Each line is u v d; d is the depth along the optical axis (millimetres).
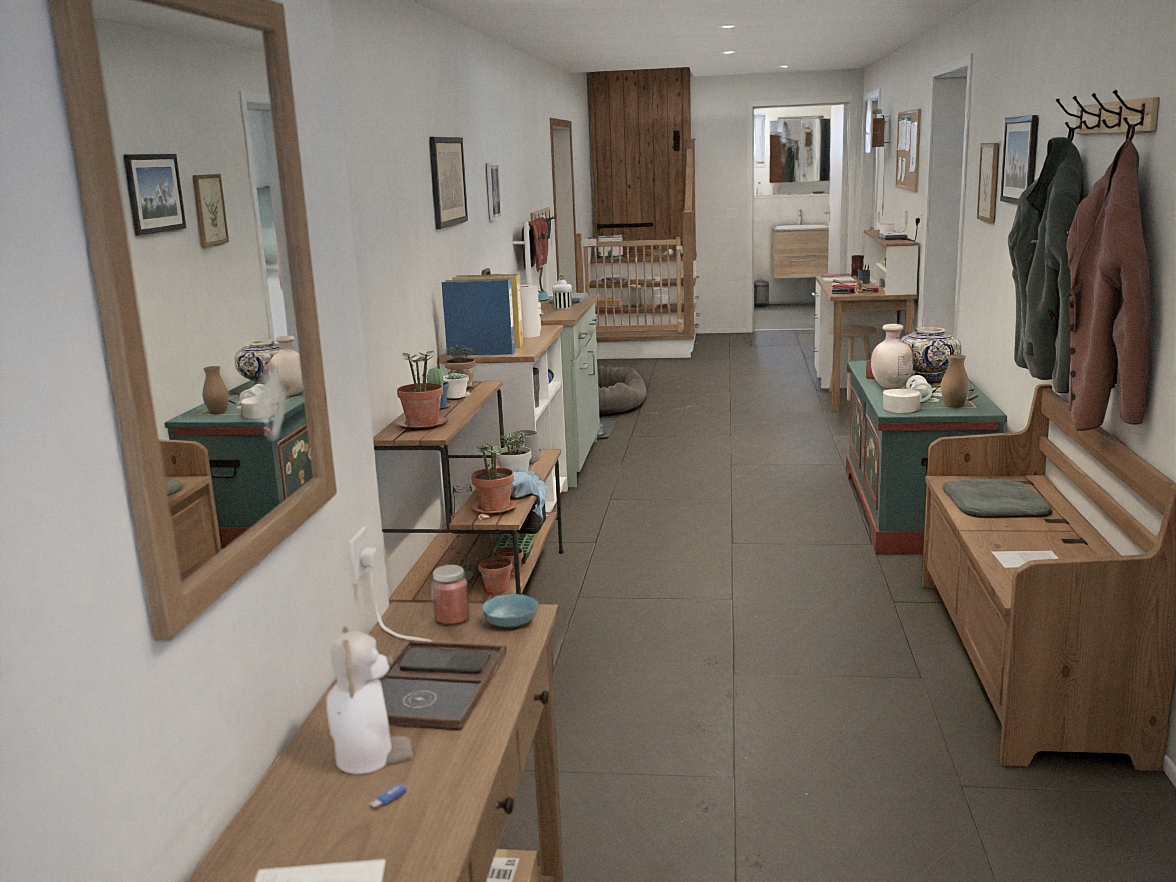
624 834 2693
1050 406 3736
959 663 3501
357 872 1354
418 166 4277
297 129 1753
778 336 9607
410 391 3731
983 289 4908
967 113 5167
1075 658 2807
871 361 4745
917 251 6499
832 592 4093
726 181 9541
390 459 3905
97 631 1192
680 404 7203
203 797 1429
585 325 5726
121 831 1237
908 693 3321
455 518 3676
